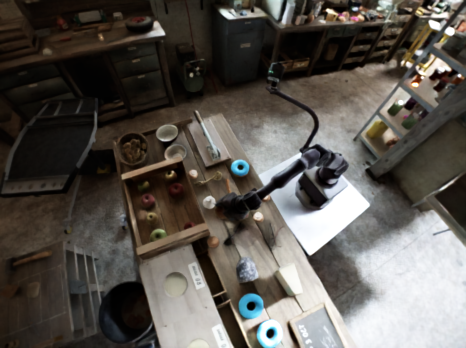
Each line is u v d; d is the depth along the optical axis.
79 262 1.281
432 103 1.526
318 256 1.660
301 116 2.528
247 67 2.567
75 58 1.538
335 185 1.031
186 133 1.196
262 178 1.248
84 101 1.389
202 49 2.593
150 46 1.723
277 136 2.314
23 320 0.910
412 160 1.873
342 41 2.993
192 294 0.647
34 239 1.519
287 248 0.900
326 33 2.454
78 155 1.147
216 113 2.428
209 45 2.586
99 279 1.428
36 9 1.531
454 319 1.441
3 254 1.430
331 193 1.030
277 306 0.774
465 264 1.689
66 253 1.192
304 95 2.763
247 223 0.947
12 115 1.976
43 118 1.274
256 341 0.705
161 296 0.635
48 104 1.348
